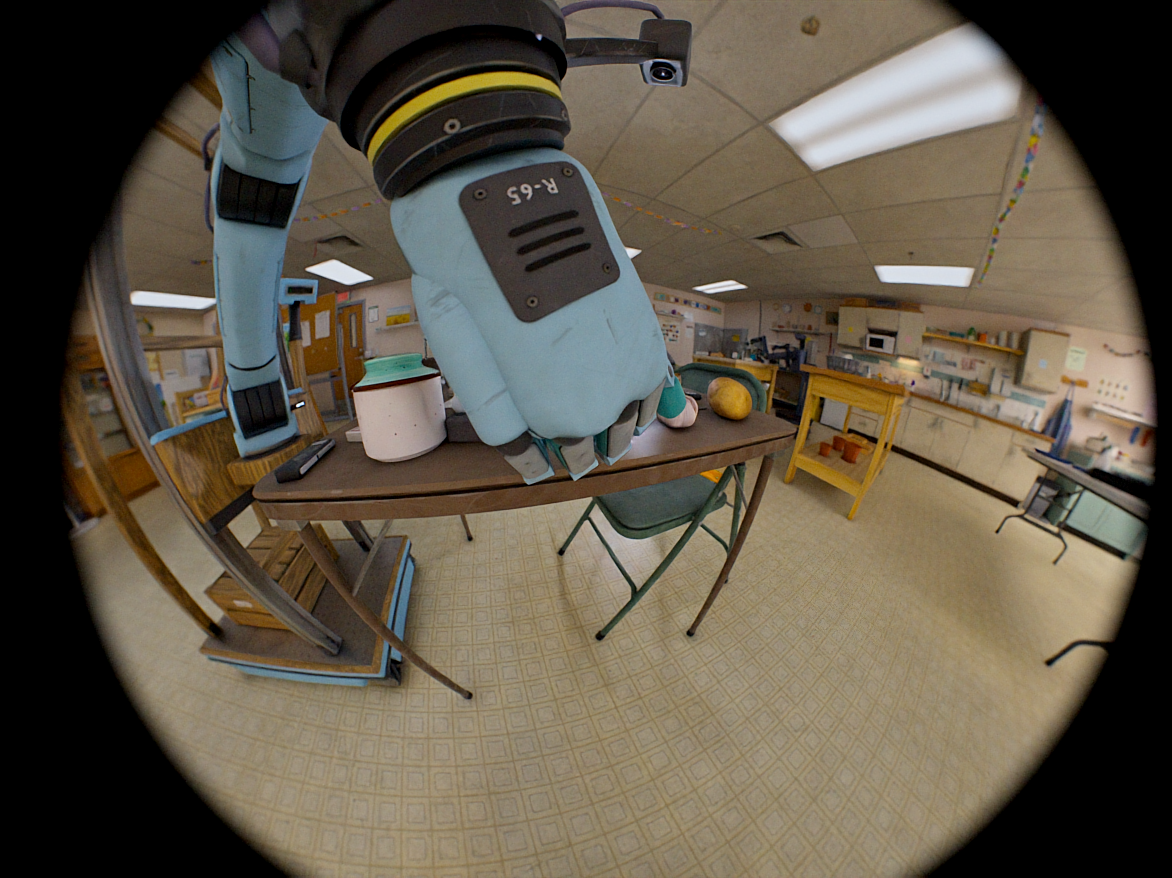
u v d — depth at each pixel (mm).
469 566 805
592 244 55
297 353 319
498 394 64
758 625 568
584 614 674
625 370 76
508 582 769
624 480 217
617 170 1184
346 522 500
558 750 249
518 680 423
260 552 214
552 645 551
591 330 65
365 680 230
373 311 2770
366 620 178
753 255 2342
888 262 1129
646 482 228
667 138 794
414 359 179
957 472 1021
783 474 1605
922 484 1143
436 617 551
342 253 1326
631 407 87
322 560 140
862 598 510
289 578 231
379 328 2914
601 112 618
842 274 1889
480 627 565
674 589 774
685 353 5438
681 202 1550
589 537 1054
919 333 1444
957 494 828
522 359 60
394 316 2972
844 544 822
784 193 1017
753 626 570
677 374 272
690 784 157
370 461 170
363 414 149
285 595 162
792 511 1162
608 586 795
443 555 827
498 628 577
